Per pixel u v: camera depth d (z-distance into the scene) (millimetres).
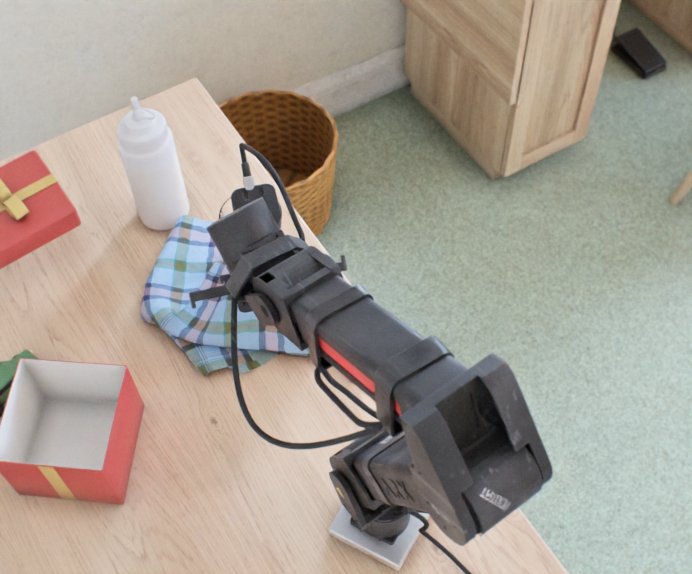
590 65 2161
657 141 2483
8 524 993
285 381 1101
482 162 2406
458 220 2321
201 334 1100
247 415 779
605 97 2586
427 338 665
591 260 2244
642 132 2503
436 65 2362
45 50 1882
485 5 1966
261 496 1015
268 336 1094
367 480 845
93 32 1919
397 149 2468
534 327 2132
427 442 600
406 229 2306
